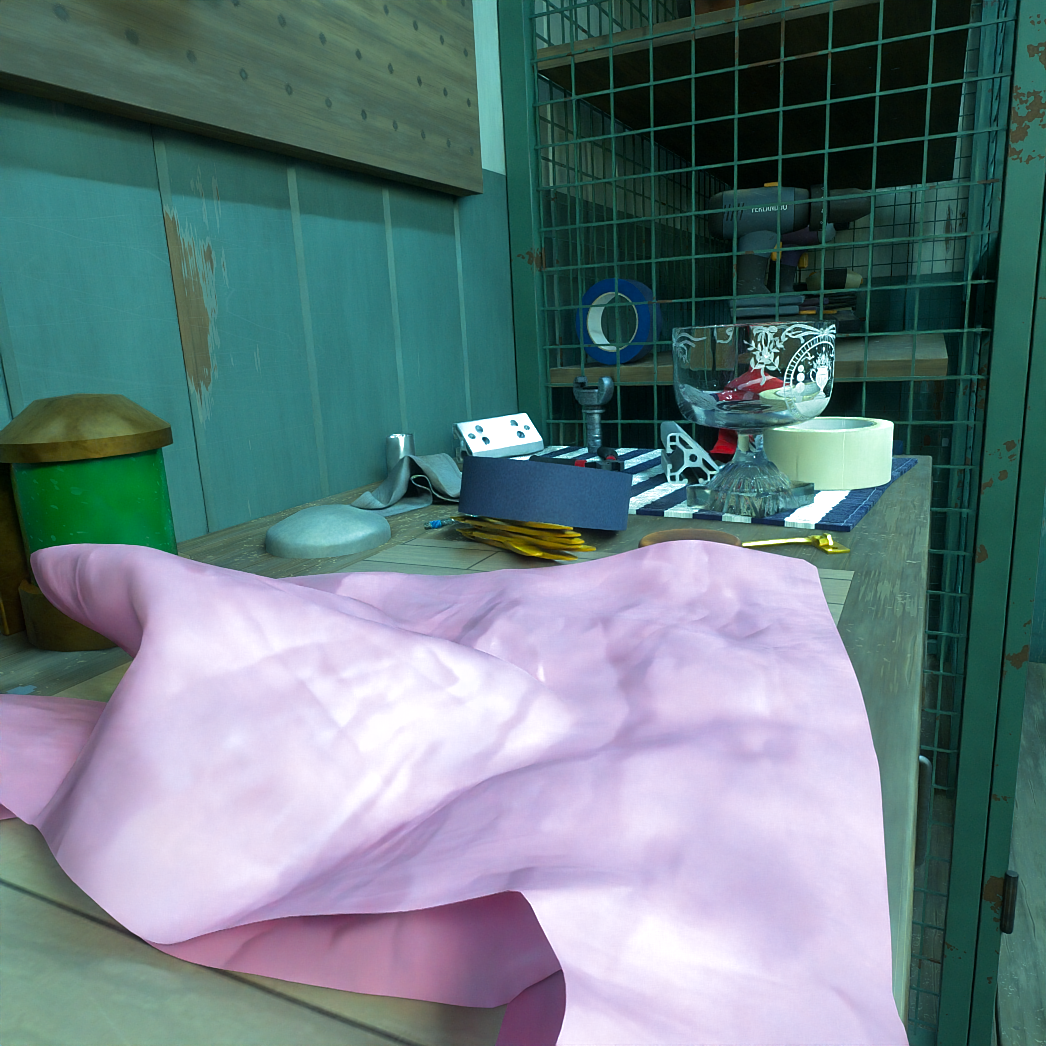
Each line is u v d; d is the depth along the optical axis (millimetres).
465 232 989
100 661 396
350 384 811
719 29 954
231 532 654
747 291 1157
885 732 291
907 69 1133
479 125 941
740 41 984
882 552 509
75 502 399
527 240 1075
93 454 393
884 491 678
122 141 572
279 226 712
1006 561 918
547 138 1176
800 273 2415
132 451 405
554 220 1213
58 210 533
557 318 1245
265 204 695
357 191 803
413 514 686
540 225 1087
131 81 539
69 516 400
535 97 1045
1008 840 990
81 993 188
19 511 411
